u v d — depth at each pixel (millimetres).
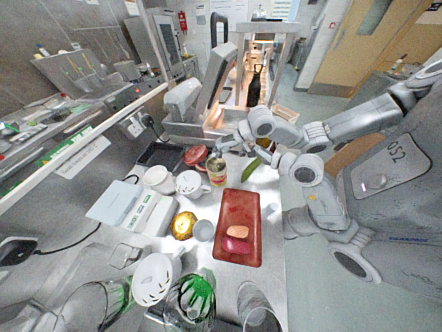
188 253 304
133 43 1825
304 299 764
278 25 448
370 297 742
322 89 2876
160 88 547
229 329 202
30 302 230
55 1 963
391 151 178
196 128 466
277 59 5358
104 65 1510
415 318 657
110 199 290
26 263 225
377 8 1754
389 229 174
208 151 499
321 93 2955
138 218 279
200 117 490
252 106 611
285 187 1327
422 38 1862
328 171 1424
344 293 768
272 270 278
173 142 593
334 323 679
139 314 230
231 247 289
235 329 206
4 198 189
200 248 311
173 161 507
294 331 670
